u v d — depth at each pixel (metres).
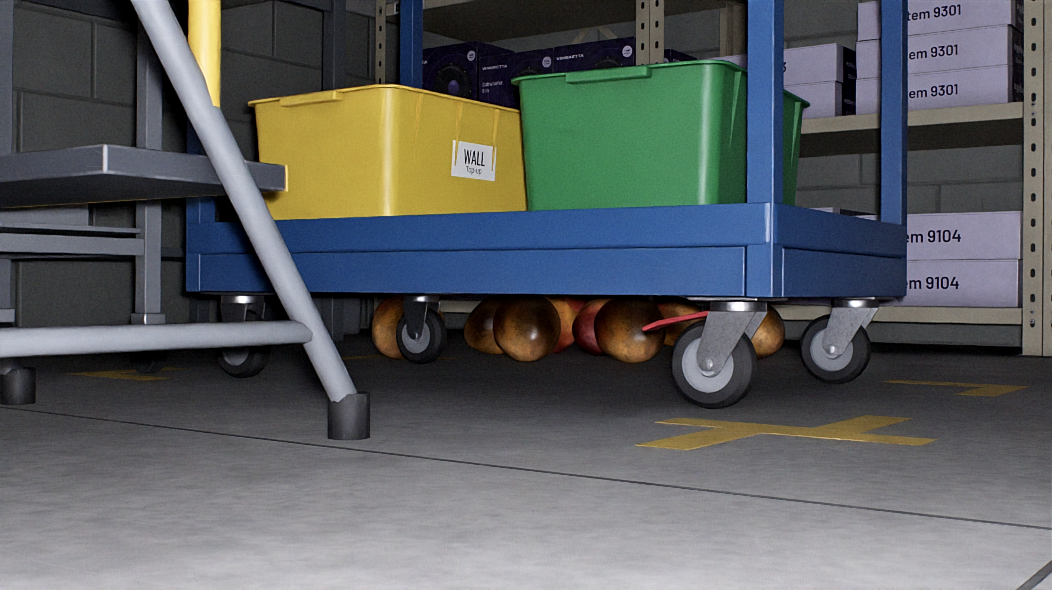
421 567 0.559
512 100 3.171
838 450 0.977
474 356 2.304
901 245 1.632
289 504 0.718
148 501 0.724
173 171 0.894
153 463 0.880
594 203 1.460
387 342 2.136
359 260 1.532
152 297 1.777
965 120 2.454
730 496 0.757
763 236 1.233
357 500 0.734
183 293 3.246
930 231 2.534
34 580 0.525
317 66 3.649
